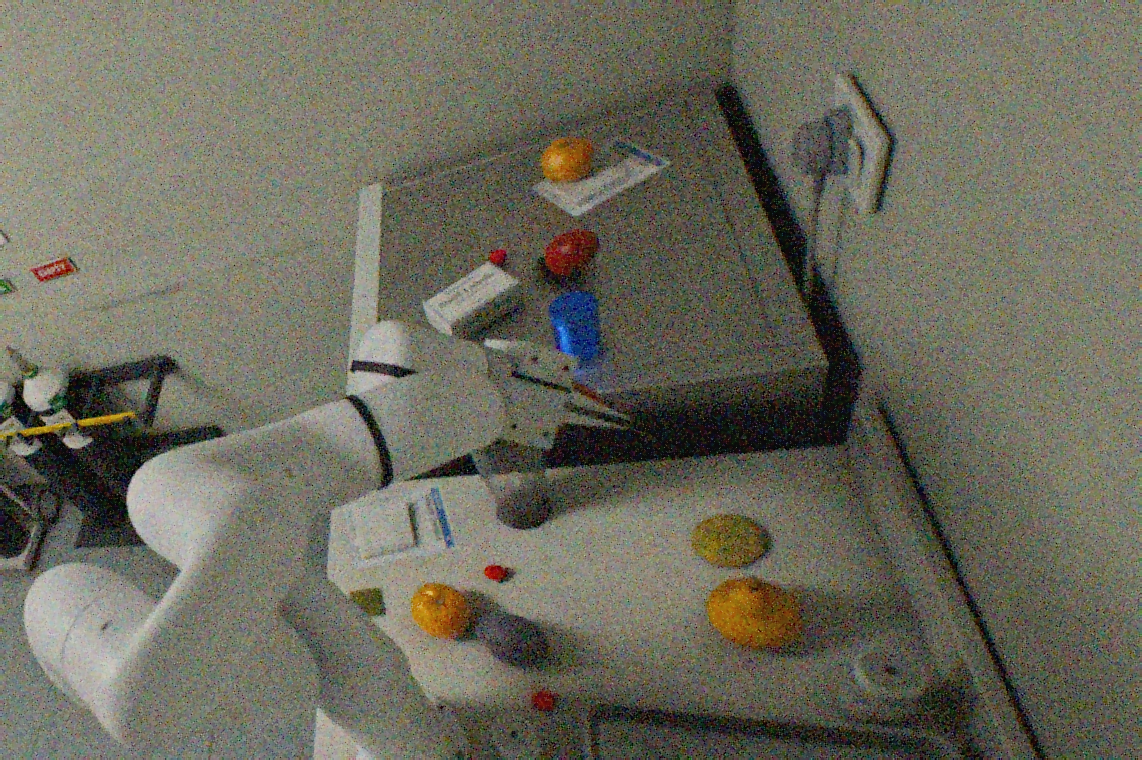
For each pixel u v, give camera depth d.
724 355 0.831
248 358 1.901
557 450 0.989
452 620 0.867
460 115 1.249
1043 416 0.489
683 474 0.871
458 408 0.566
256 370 1.933
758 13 0.931
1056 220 0.446
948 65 0.533
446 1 1.112
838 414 0.874
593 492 0.914
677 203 0.984
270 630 0.613
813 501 0.786
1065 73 0.419
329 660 0.649
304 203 1.471
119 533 2.538
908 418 0.690
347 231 1.500
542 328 0.980
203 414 2.157
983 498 0.580
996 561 0.576
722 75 1.102
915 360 0.657
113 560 2.485
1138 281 0.391
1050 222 0.452
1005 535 0.557
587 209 1.059
